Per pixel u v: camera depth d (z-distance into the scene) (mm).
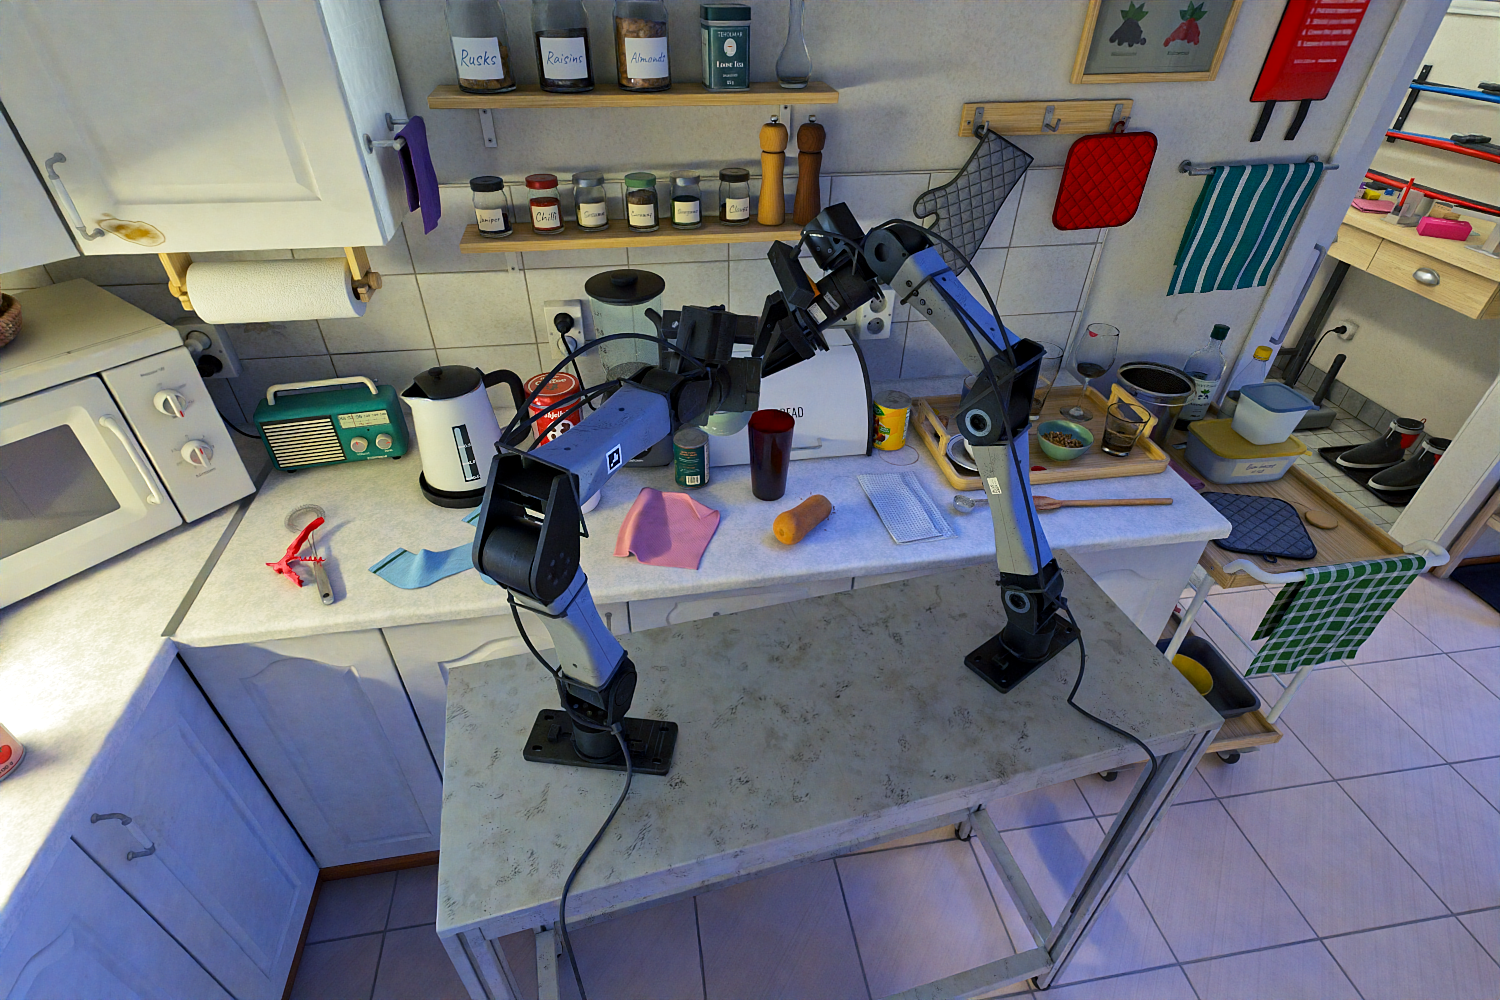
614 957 1615
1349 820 1892
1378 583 1420
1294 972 1615
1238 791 1949
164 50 943
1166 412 1733
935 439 1580
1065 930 1444
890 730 1008
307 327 1497
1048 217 1614
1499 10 2840
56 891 924
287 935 1446
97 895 987
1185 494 1449
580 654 834
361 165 1053
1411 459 2982
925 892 1731
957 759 974
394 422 1453
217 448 1308
